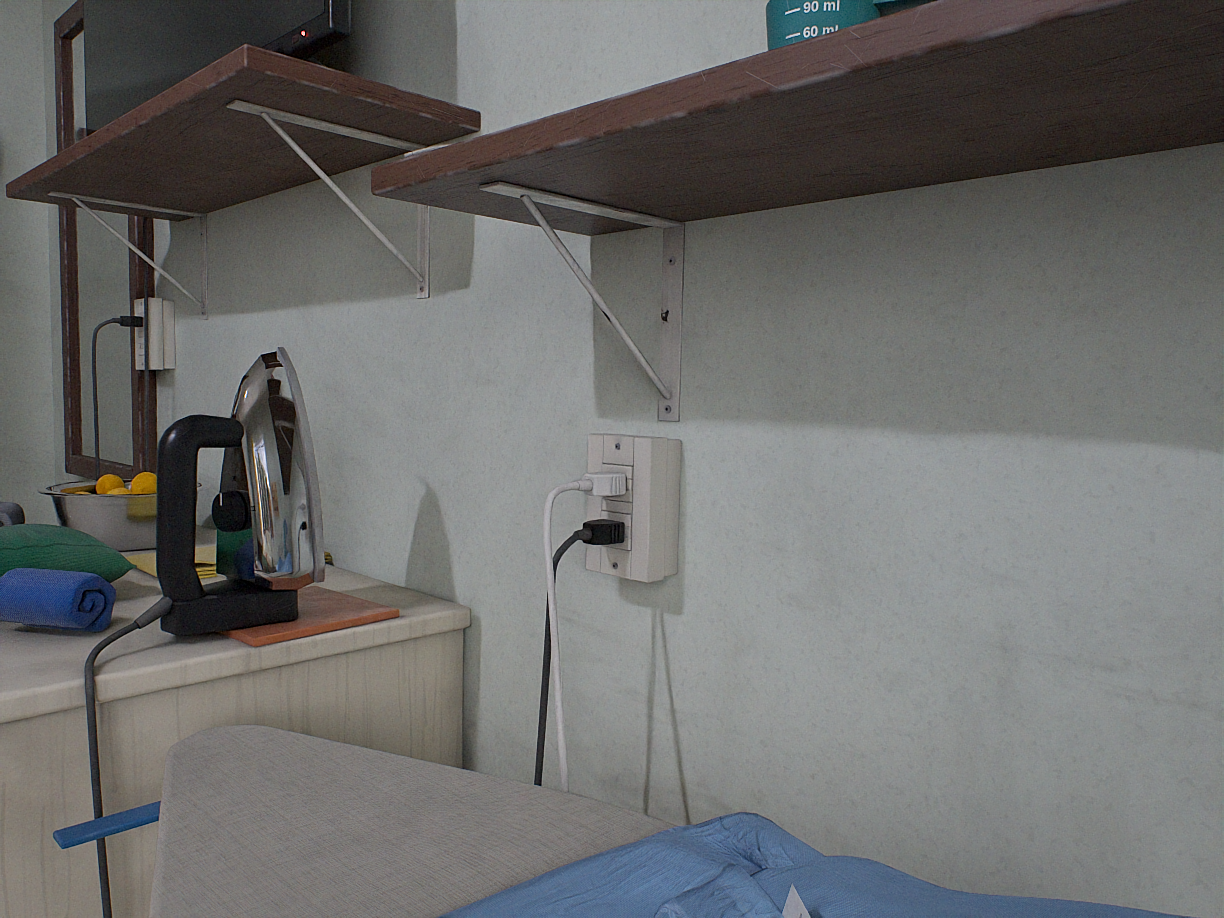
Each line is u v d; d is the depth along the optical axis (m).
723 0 0.699
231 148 1.003
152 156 1.047
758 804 0.708
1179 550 0.499
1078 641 0.538
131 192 1.250
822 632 0.661
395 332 1.041
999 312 0.562
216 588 0.813
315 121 0.884
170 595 0.776
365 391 1.093
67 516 1.181
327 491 1.169
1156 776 0.512
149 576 1.048
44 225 1.999
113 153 1.037
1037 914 0.383
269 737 0.688
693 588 0.745
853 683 0.645
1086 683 0.536
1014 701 0.566
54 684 0.673
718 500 0.723
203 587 0.829
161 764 0.743
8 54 1.930
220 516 0.818
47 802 0.686
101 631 0.815
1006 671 0.568
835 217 0.639
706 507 0.732
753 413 0.695
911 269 0.601
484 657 0.948
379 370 1.069
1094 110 0.428
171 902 0.467
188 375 1.478
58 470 2.027
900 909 0.394
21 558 0.852
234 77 0.769
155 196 1.274
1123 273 0.513
